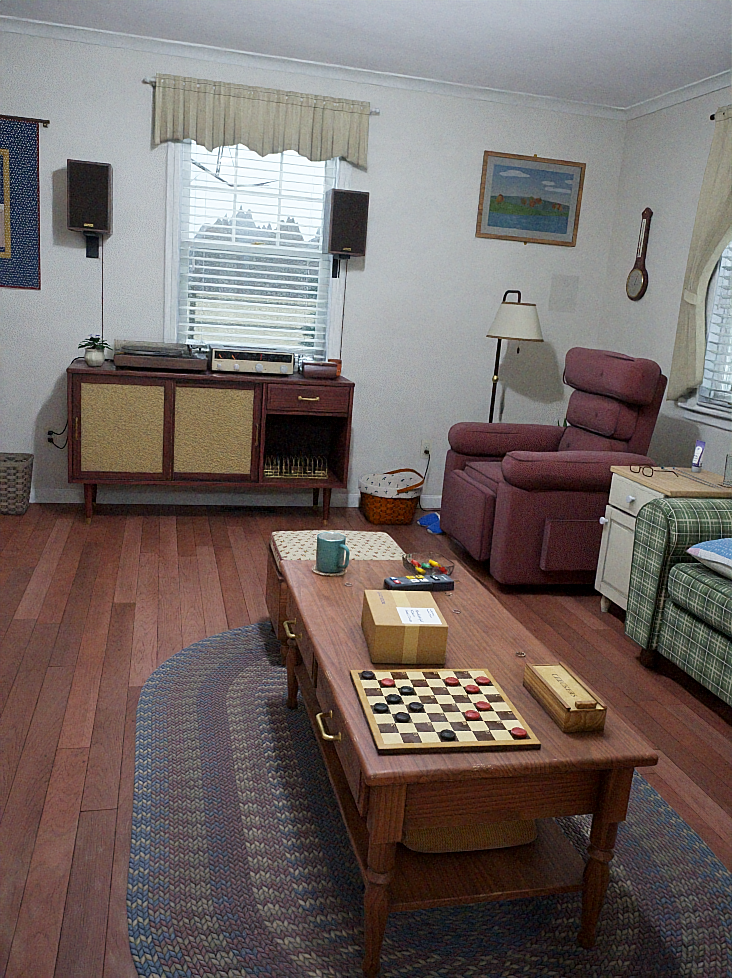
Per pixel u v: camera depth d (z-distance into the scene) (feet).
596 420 12.376
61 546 12.216
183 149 13.840
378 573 7.644
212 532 13.489
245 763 7.008
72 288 13.770
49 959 4.872
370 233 14.711
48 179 13.302
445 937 5.263
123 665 8.630
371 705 5.087
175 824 6.151
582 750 4.833
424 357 15.490
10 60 12.790
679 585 8.723
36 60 12.871
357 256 14.393
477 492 12.030
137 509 14.481
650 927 5.489
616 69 12.783
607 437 12.314
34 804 6.274
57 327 13.859
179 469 13.510
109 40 12.987
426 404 15.719
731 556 8.253
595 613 11.201
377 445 15.682
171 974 4.818
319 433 15.285
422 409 15.724
